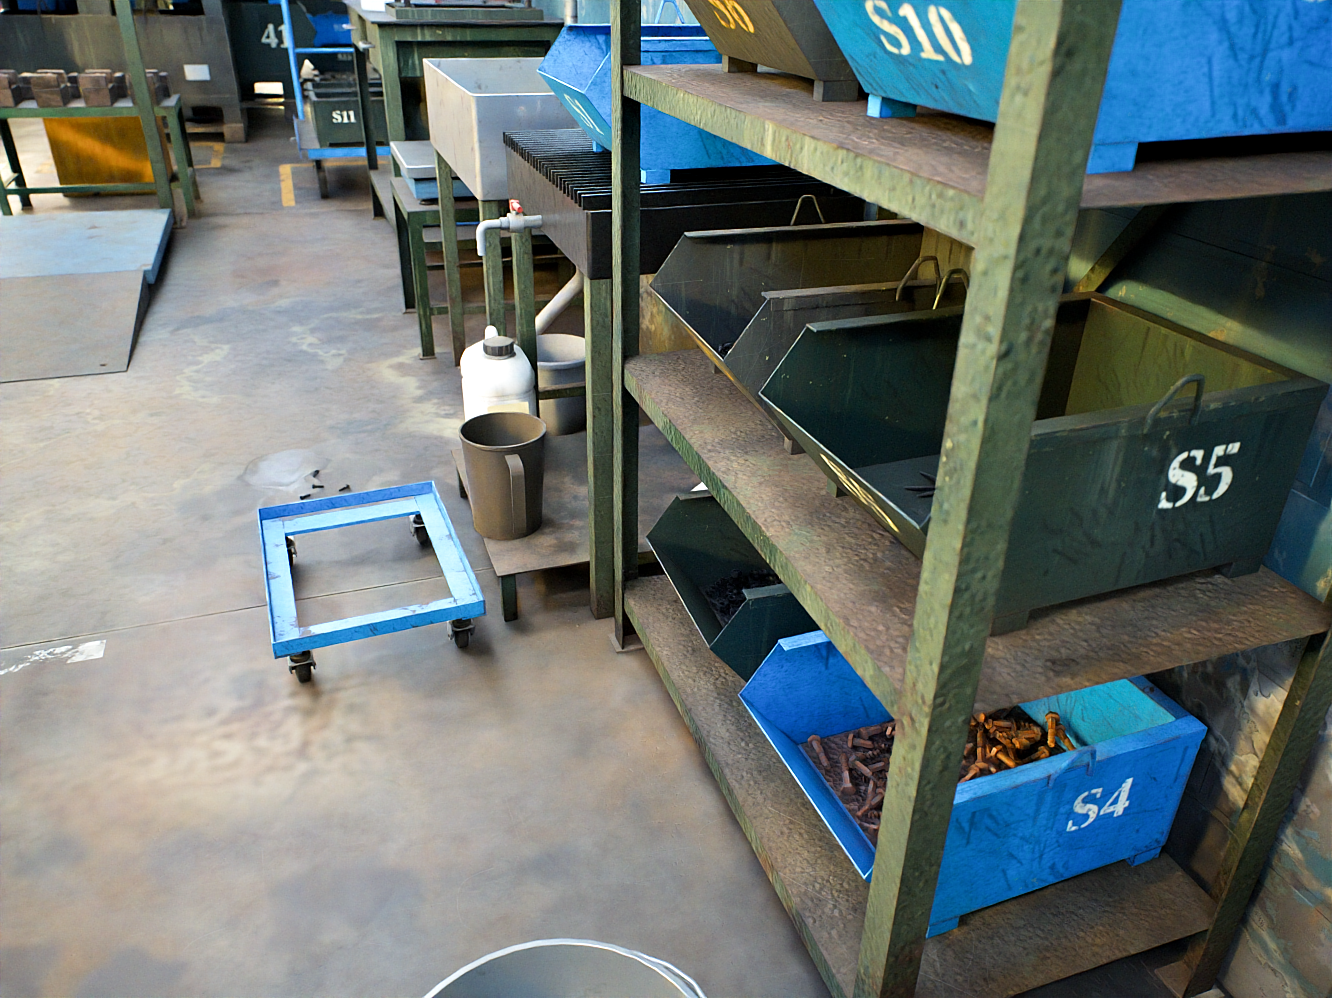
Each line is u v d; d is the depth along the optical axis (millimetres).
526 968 906
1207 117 726
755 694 1247
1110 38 567
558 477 2053
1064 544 880
